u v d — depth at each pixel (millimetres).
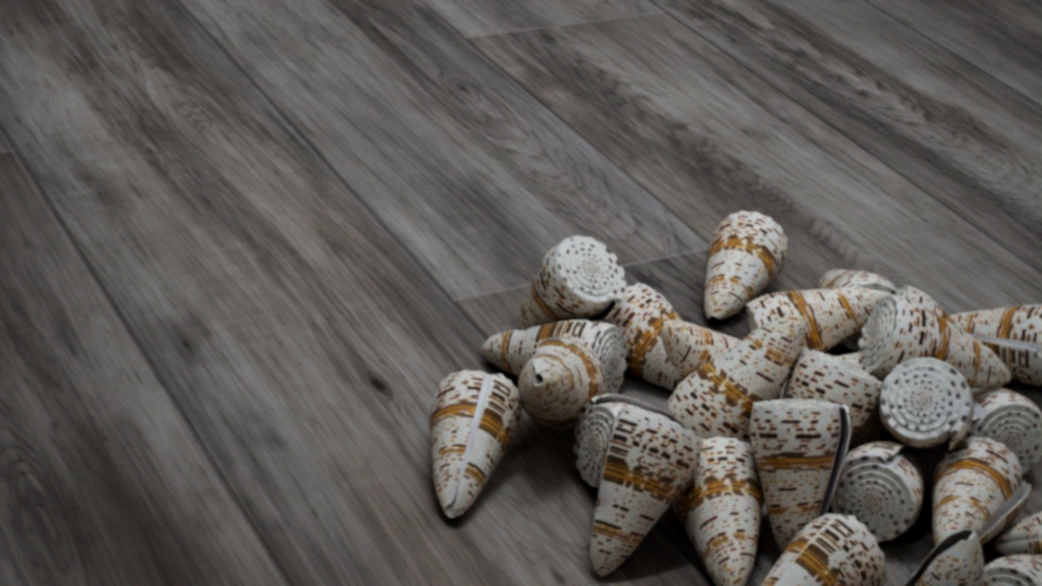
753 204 1114
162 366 909
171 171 1089
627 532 787
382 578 783
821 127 1220
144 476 830
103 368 903
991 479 818
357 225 1050
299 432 870
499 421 836
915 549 830
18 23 1261
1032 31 1407
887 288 958
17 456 835
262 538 799
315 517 815
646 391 925
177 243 1016
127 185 1070
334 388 905
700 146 1179
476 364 934
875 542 769
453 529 816
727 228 1009
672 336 862
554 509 835
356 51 1265
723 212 1102
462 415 835
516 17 1343
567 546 812
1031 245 1098
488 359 928
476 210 1078
